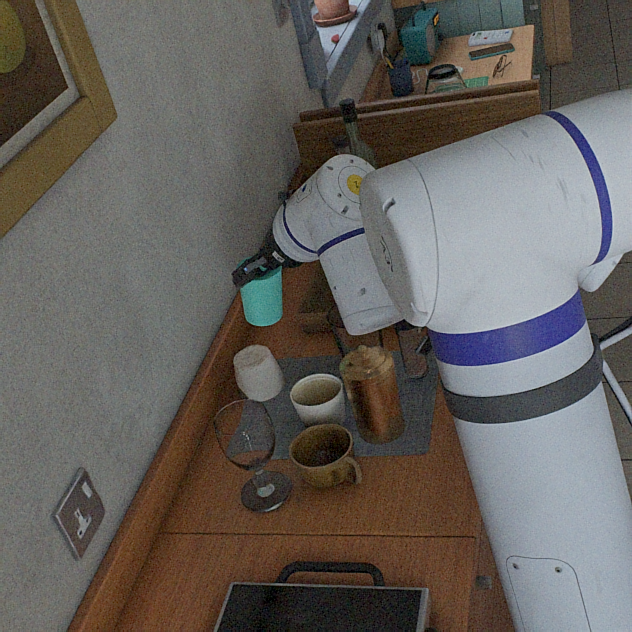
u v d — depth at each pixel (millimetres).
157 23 1527
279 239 1315
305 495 1361
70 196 1239
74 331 1226
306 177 2128
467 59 3104
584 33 5238
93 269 1283
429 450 1379
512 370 638
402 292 651
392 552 1230
